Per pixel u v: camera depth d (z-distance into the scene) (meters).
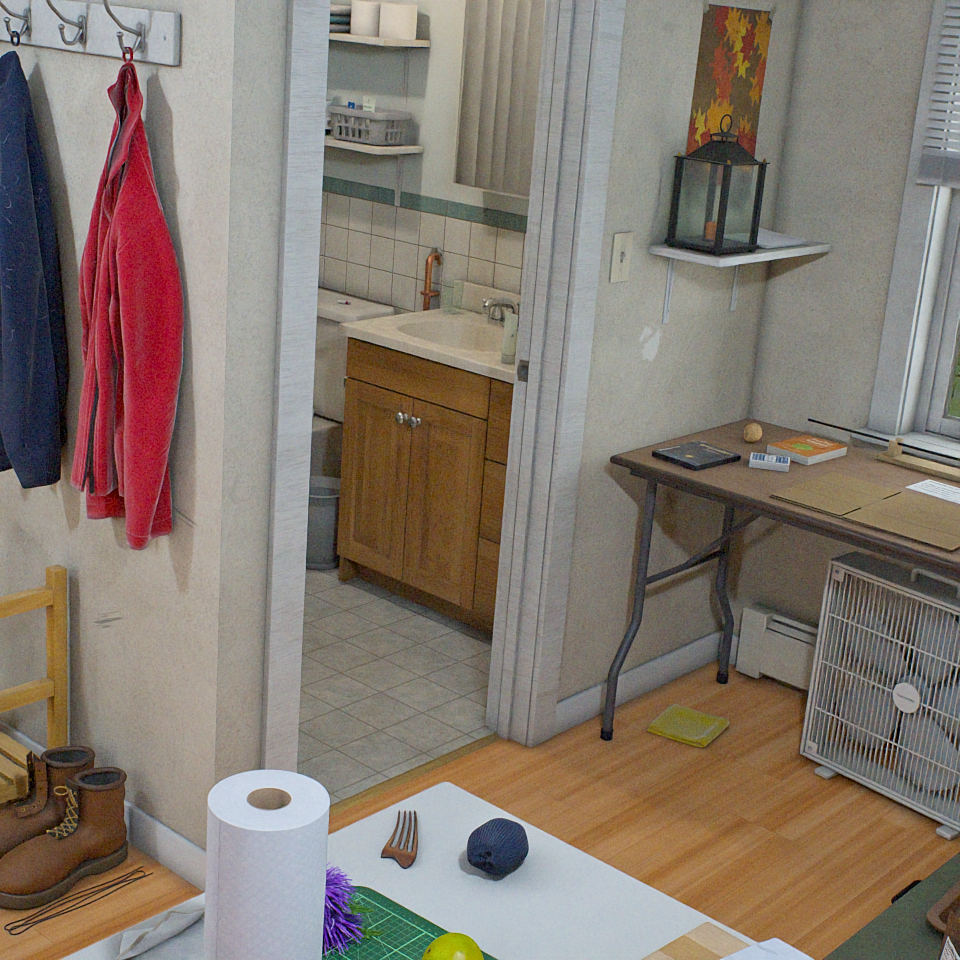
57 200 3.078
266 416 2.921
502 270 4.737
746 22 3.752
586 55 3.352
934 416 3.964
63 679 3.316
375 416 4.534
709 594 4.328
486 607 4.363
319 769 3.656
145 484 2.901
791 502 3.434
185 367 2.895
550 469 3.629
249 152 2.730
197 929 1.764
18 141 2.977
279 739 3.151
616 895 1.897
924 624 3.559
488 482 4.273
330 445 5.081
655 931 1.831
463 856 1.956
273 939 1.579
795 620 4.224
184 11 2.718
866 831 3.566
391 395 4.470
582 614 3.883
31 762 3.218
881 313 3.921
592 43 3.342
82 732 3.367
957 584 3.528
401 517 4.531
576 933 1.815
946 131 3.721
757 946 1.811
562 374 3.560
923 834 3.572
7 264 2.962
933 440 3.919
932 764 3.645
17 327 3.000
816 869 3.394
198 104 2.737
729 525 4.081
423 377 4.370
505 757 3.780
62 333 3.114
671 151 3.661
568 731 3.936
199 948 1.719
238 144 2.708
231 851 1.555
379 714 3.950
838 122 3.908
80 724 3.367
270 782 1.631
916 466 3.757
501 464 4.231
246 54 2.671
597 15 3.321
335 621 4.492
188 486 2.954
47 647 3.295
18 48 3.076
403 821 2.027
